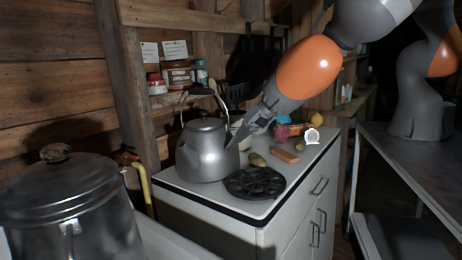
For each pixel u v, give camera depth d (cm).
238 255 63.4
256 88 120.6
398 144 104.6
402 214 185.5
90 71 74.7
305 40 50.3
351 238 163.0
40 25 63.5
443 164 84.9
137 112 75.1
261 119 61.4
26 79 62.4
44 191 27.7
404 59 107.4
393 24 45.4
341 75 215.9
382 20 44.2
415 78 107.7
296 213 75.3
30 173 29.6
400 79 111.3
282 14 161.5
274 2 122.6
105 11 70.4
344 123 154.3
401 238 121.3
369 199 206.4
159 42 93.8
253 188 65.4
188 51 106.4
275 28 134.8
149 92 80.9
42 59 64.7
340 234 169.1
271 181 68.4
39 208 26.7
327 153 99.1
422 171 81.0
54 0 65.2
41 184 28.1
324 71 49.6
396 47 516.5
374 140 112.0
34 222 27.0
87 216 29.5
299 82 52.0
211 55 103.1
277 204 61.5
